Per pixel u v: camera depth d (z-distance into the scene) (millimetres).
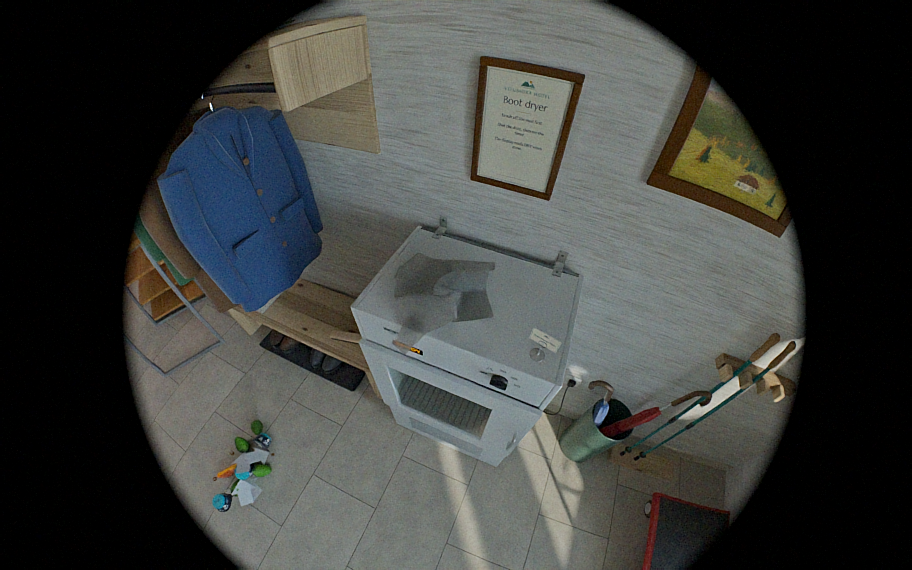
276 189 970
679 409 1351
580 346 1295
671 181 676
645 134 641
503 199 921
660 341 1092
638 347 1162
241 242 903
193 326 2030
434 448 1657
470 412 1397
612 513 1479
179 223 714
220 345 1954
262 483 1460
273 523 1347
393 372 1319
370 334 926
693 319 960
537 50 599
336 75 656
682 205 721
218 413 1664
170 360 1841
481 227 1031
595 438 1338
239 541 1258
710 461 1584
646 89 573
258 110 813
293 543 1303
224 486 1418
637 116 621
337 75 658
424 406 1401
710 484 1562
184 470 1424
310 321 1592
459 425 1356
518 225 969
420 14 614
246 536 1283
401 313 837
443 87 736
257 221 931
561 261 1004
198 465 1460
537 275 964
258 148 850
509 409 892
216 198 784
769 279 741
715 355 1029
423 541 1370
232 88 602
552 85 634
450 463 1613
